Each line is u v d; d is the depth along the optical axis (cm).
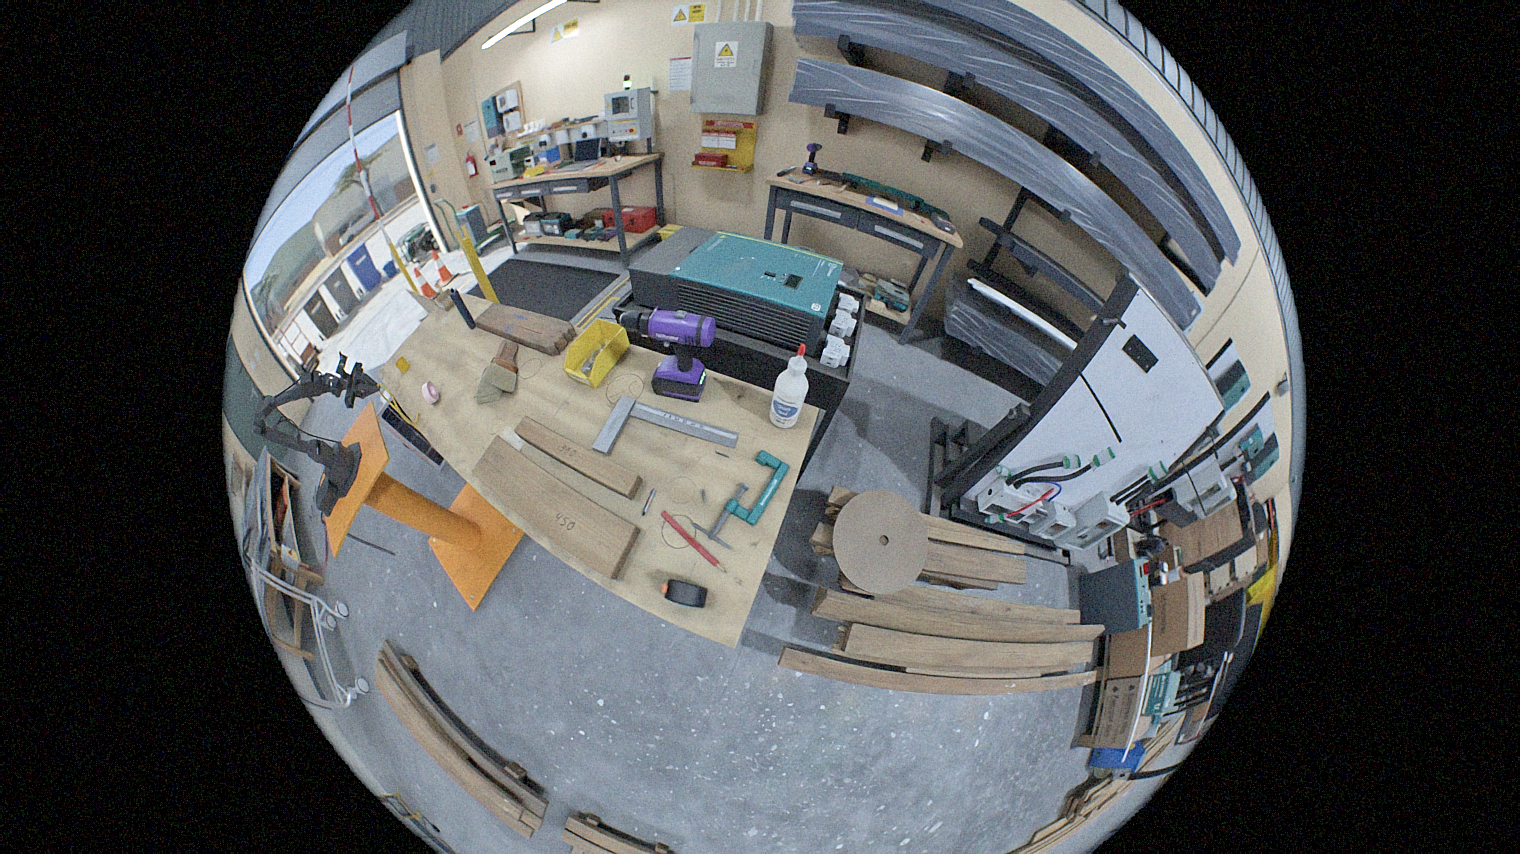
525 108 152.6
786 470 64.2
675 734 76.3
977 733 74.2
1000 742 68.0
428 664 58.4
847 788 64.3
